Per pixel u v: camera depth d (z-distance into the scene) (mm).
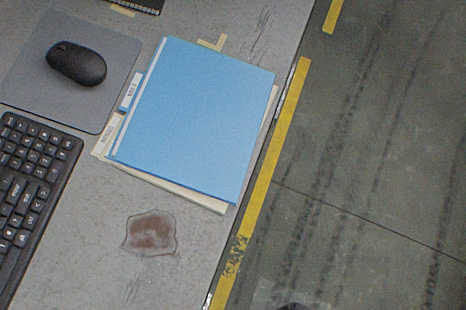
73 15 756
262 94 747
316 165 1664
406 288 1560
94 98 704
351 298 1515
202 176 680
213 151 697
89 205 650
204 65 748
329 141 1709
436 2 2027
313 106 1752
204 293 635
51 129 662
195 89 729
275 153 1653
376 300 1527
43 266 612
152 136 689
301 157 1665
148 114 700
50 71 708
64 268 615
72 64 679
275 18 826
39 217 618
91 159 674
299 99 1752
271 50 798
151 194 671
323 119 1739
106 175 670
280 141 1673
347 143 1720
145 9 777
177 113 709
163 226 657
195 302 629
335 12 1940
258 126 725
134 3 770
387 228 1627
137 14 778
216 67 750
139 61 745
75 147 661
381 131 1767
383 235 1613
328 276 1528
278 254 1526
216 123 714
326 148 1696
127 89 716
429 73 1909
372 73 1861
